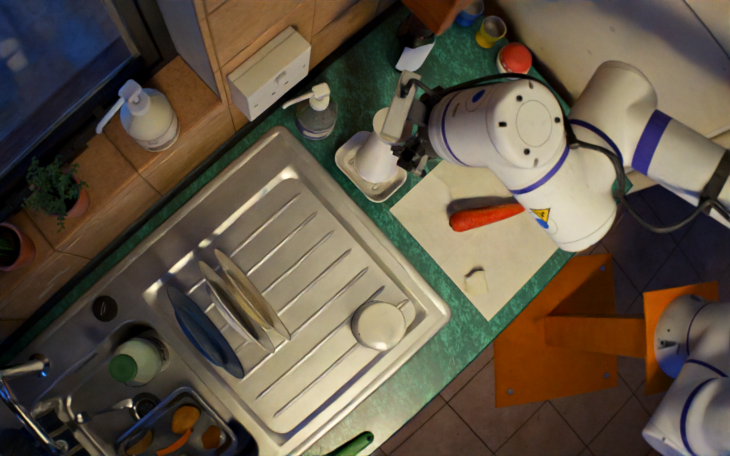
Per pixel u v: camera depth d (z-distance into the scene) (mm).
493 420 1973
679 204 2082
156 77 969
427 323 1131
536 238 1155
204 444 1245
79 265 1101
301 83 1184
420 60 1130
